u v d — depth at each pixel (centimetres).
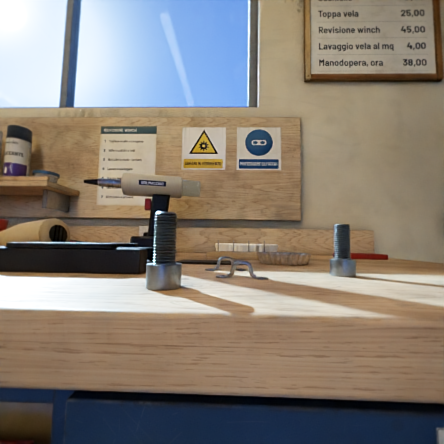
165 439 14.6
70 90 97.1
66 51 96.3
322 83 86.7
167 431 14.6
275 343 12.7
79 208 83.4
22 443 62.3
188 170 83.4
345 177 84.0
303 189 84.1
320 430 14.4
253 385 12.6
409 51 85.7
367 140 84.7
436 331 12.5
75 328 13.0
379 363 12.5
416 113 85.0
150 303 14.7
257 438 14.5
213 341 12.8
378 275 30.1
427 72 84.9
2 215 84.0
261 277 25.7
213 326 12.8
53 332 13.1
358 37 86.6
